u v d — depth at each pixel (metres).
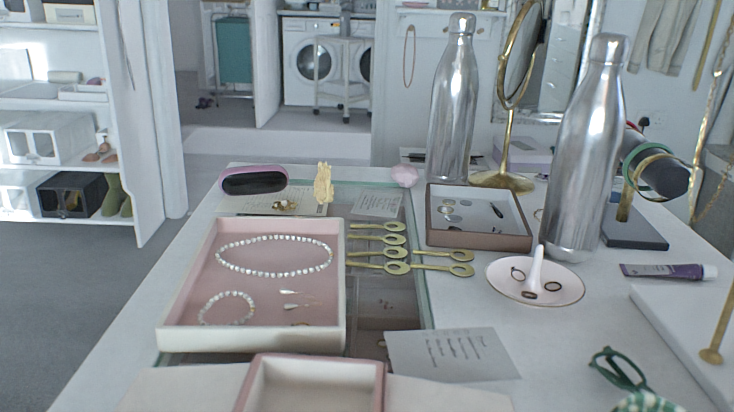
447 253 0.751
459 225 0.836
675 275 0.713
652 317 0.617
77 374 0.515
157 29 2.564
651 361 0.563
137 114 2.530
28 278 2.351
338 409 0.481
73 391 0.495
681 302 0.634
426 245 0.784
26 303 2.181
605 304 0.659
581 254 0.732
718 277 0.729
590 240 0.725
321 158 3.971
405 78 2.651
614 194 0.949
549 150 2.790
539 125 2.738
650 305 0.626
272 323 0.590
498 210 0.879
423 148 2.750
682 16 2.421
